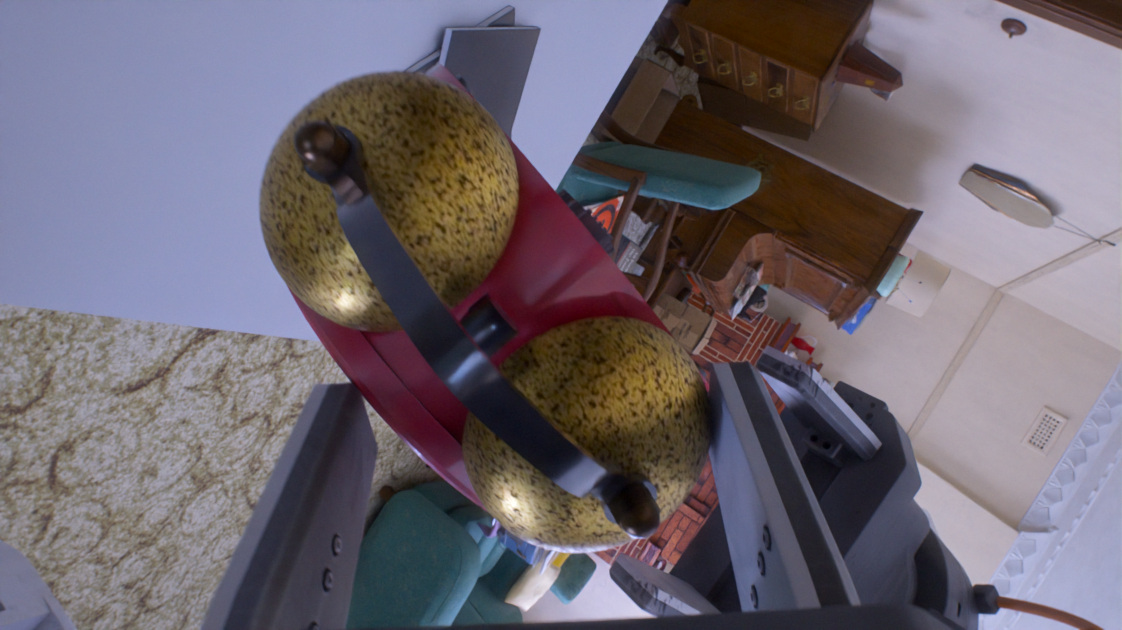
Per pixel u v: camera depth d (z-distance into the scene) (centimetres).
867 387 492.8
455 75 75.1
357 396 13.6
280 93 59.2
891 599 29.1
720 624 7.6
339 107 12.1
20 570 47.1
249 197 62.4
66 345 141.3
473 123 12.2
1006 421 464.8
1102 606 340.2
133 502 182.2
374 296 11.8
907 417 482.9
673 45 332.2
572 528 12.6
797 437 28.9
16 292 48.6
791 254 316.0
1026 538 441.6
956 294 483.3
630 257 323.3
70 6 42.1
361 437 13.7
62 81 44.0
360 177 10.9
